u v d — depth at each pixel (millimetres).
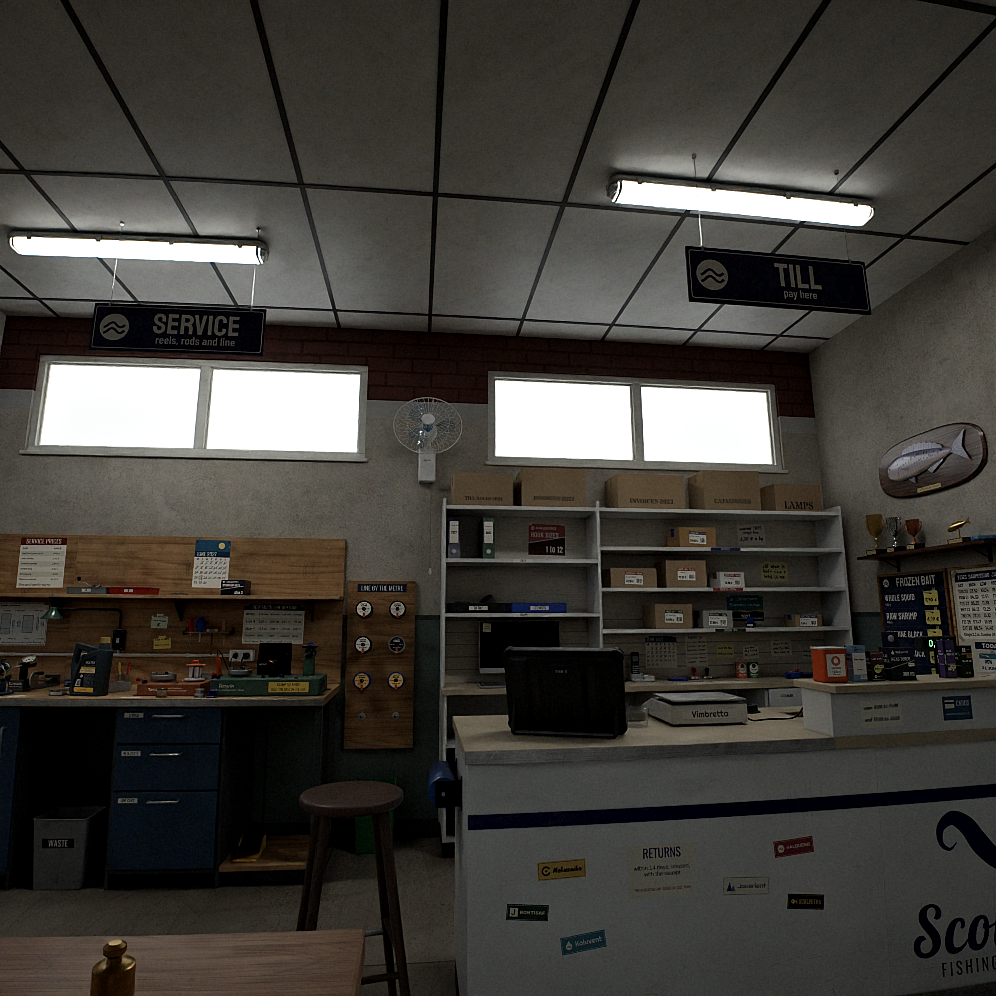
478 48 2119
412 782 3776
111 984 594
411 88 2286
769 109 2373
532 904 1762
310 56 2141
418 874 3178
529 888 1769
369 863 3320
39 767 3137
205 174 2725
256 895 2906
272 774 3688
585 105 2368
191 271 3508
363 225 3114
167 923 2607
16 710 2987
